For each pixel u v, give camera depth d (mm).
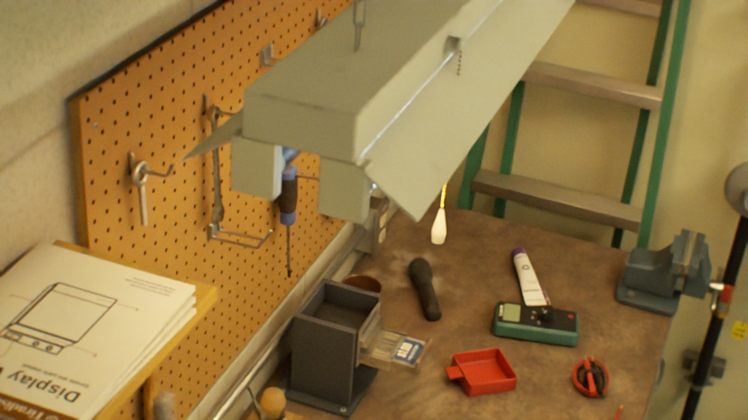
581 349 2128
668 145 2592
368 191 814
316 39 887
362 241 2246
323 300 1973
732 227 2634
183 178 1407
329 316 1931
